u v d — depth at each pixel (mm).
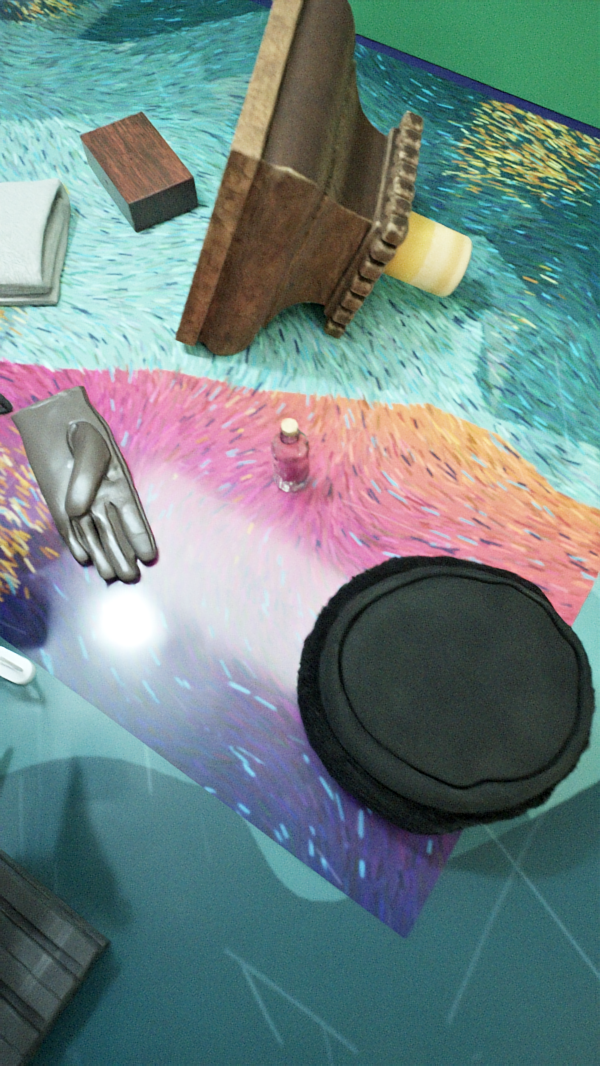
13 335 810
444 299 828
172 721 623
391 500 715
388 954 549
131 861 578
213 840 584
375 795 523
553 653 519
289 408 764
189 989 540
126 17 1069
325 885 569
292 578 680
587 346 797
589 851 579
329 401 768
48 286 820
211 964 547
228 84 1000
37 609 669
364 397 770
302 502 715
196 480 727
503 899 564
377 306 825
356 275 718
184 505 715
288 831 584
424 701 500
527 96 978
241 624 661
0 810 596
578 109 952
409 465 733
